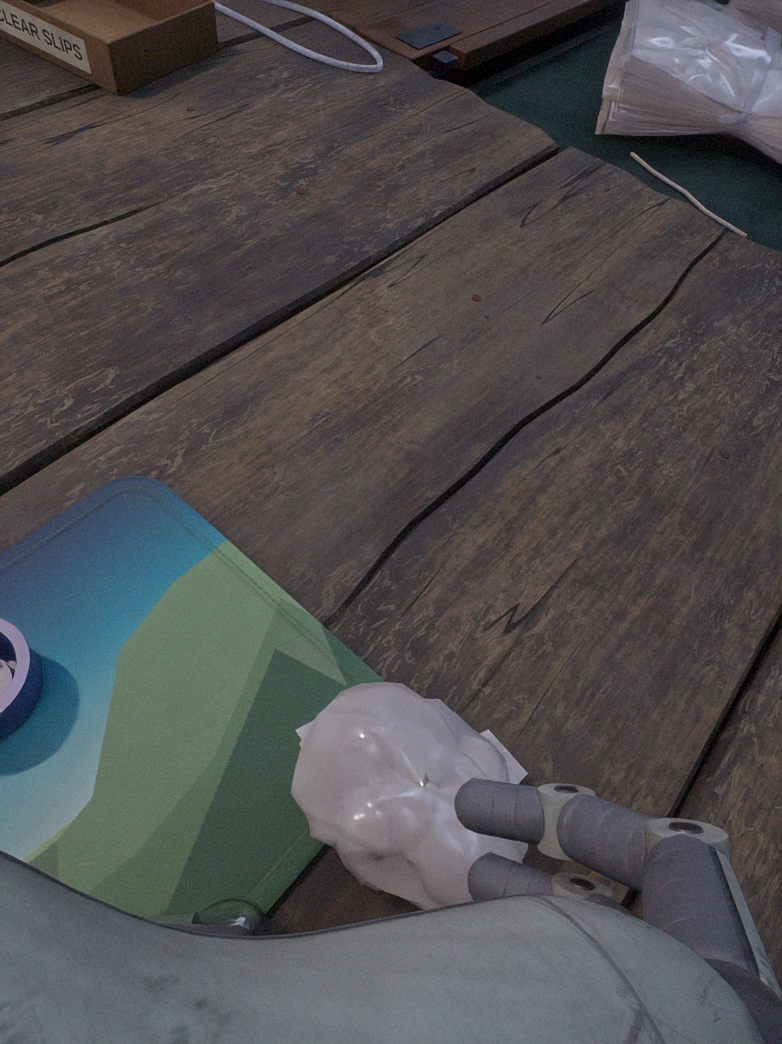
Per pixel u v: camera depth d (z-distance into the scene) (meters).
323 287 0.401
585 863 0.155
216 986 0.052
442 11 0.707
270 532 0.302
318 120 0.505
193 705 0.253
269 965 0.056
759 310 0.440
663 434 0.367
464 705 0.269
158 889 0.220
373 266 0.426
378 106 0.528
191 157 0.457
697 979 0.071
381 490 0.322
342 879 0.230
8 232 0.392
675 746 0.271
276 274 0.401
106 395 0.334
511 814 0.171
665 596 0.309
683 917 0.098
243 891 0.222
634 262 0.454
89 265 0.385
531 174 0.500
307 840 0.233
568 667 0.284
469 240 0.444
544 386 0.376
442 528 0.315
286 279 0.399
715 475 0.355
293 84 0.530
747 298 0.446
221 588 0.281
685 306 0.433
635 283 0.441
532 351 0.391
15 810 0.227
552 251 0.449
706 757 0.278
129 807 0.232
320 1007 0.053
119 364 0.346
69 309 0.364
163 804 0.234
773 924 0.239
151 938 0.054
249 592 0.282
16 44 0.510
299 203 0.444
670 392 0.386
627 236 0.470
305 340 0.373
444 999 0.057
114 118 0.473
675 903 0.103
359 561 0.299
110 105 0.481
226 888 0.222
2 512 0.291
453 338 0.389
